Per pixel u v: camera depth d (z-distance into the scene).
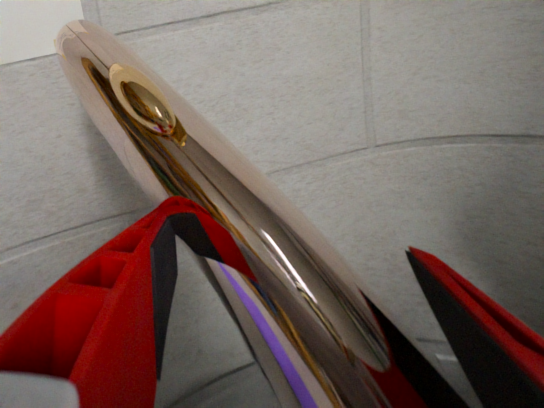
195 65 0.369
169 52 0.361
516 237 0.464
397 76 0.416
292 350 0.081
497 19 0.422
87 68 0.140
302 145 0.409
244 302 0.088
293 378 0.083
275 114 0.396
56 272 0.379
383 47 0.407
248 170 0.102
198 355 0.424
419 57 0.417
